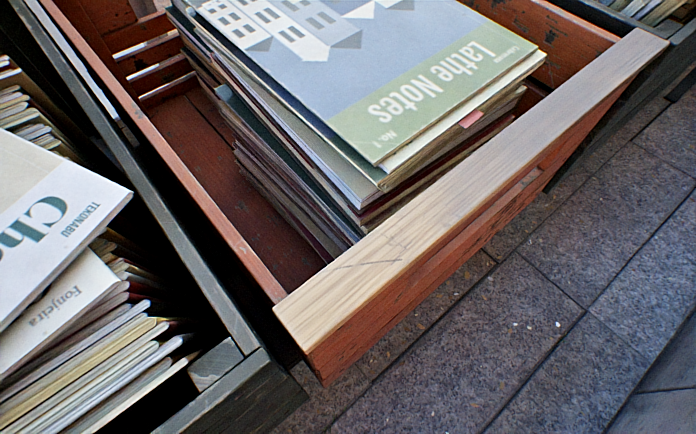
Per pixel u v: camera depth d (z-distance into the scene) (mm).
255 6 365
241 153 551
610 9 402
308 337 219
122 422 426
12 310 197
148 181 278
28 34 487
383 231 256
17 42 486
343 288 235
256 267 257
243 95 418
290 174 442
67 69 340
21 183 238
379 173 277
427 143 285
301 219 487
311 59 325
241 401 234
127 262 252
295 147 370
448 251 380
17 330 203
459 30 347
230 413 235
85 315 222
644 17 414
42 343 202
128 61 600
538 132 304
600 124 470
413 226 258
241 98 462
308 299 231
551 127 306
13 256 212
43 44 357
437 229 257
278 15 358
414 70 318
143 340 219
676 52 410
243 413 261
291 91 304
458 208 266
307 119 304
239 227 556
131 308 226
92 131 624
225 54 385
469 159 289
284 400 337
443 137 302
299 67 319
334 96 301
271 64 321
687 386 704
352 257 246
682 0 386
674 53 404
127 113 333
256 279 253
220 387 206
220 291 235
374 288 235
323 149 326
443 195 271
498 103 354
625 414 779
